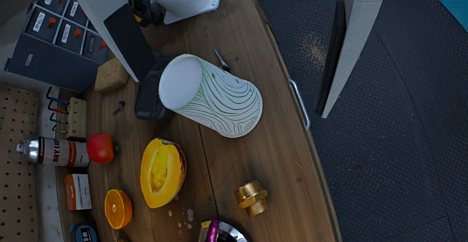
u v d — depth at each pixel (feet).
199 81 0.565
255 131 0.833
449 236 2.079
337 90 0.168
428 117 2.600
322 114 0.203
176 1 1.010
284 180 0.745
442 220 2.180
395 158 2.792
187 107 0.559
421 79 2.727
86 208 1.271
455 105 2.355
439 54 2.568
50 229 1.098
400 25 2.989
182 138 1.005
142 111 1.019
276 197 0.746
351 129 3.211
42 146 1.069
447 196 2.216
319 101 0.192
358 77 3.281
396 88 2.941
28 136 1.131
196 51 1.067
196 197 0.908
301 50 3.854
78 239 1.078
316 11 3.832
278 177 0.757
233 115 0.704
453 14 2.448
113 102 1.375
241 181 0.822
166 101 0.613
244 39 0.939
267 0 4.428
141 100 1.047
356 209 2.938
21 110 1.114
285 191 0.735
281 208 0.730
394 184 2.725
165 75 0.634
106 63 1.366
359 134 3.136
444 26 2.534
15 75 1.153
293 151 0.749
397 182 2.706
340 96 3.383
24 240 0.871
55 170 1.317
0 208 0.824
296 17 4.018
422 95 2.695
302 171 0.721
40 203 1.109
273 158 0.779
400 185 2.672
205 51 1.037
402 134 2.795
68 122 1.435
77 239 1.071
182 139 1.003
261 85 0.857
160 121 1.023
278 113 0.802
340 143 3.258
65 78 1.442
